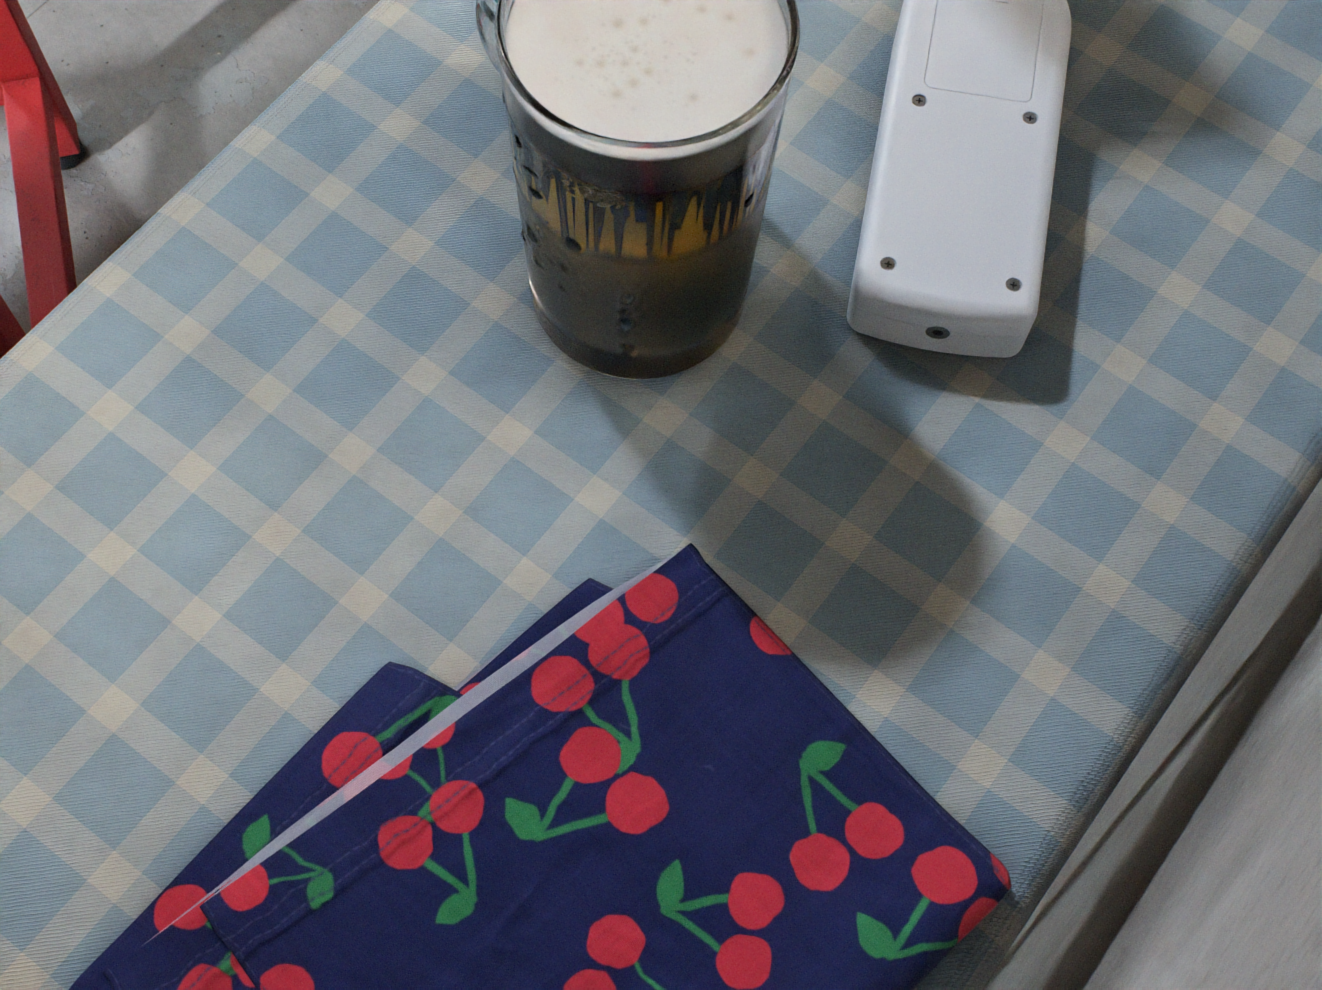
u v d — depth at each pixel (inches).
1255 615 28.09
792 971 17.65
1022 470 20.58
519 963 17.77
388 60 23.10
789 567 20.03
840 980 17.55
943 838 18.42
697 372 21.12
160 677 19.42
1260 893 14.09
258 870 18.16
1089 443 20.74
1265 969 12.32
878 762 18.92
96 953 18.13
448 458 20.60
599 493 20.42
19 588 19.86
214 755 19.04
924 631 19.71
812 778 18.77
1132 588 19.95
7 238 62.61
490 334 21.33
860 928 17.84
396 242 21.89
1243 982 12.67
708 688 19.17
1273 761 17.56
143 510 20.29
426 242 21.89
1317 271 21.78
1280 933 12.60
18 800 18.82
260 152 22.46
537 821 18.40
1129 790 28.30
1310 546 27.34
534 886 18.11
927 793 18.79
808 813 18.58
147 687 19.37
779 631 19.69
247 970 17.76
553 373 21.10
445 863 18.20
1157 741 29.28
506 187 22.25
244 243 21.86
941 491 20.46
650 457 20.62
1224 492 20.47
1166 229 22.04
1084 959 20.67
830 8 23.52
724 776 18.70
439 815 18.42
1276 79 23.04
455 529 20.21
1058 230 22.02
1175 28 23.39
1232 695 24.06
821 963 17.66
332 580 19.93
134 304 21.47
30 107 58.42
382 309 21.47
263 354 21.19
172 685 19.38
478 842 18.30
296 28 66.75
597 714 18.99
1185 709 28.51
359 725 19.06
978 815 18.81
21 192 56.98
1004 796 18.90
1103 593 19.92
